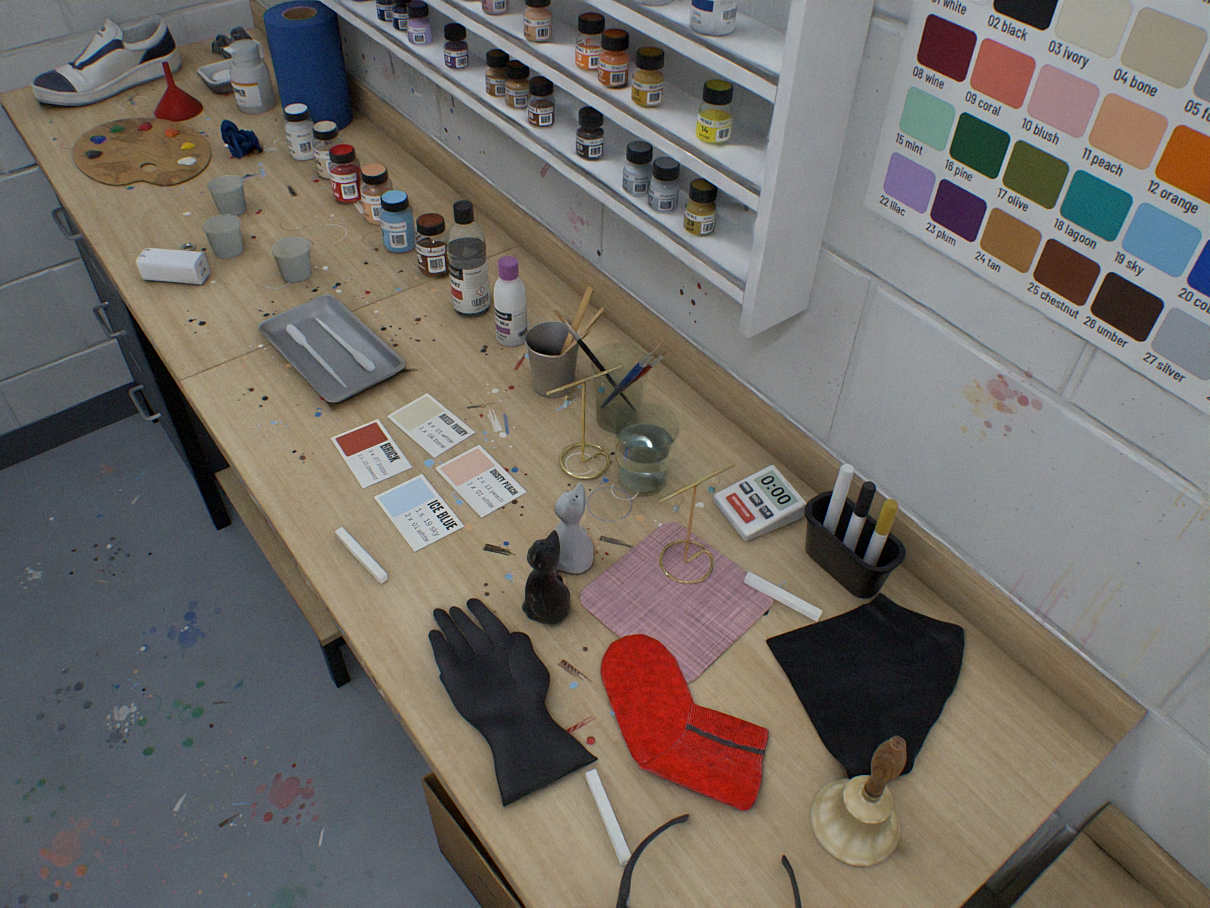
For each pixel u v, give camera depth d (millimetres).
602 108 1029
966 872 833
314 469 1147
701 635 997
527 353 1308
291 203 1557
